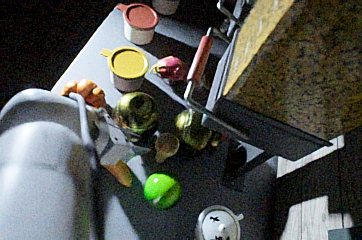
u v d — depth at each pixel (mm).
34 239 108
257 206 710
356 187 465
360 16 237
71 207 143
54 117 248
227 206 685
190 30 989
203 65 431
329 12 241
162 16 983
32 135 180
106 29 872
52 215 126
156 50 889
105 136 325
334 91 318
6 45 1665
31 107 244
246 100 379
